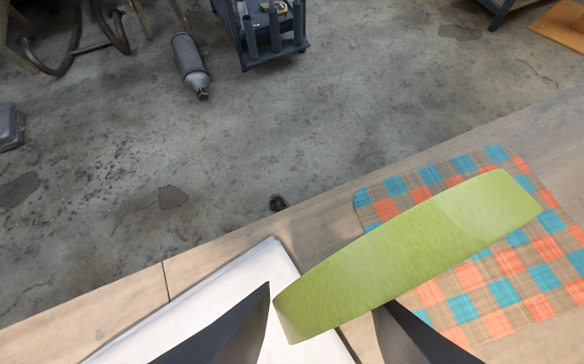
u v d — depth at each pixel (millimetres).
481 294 179
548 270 183
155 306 185
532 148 227
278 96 1460
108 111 1466
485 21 1661
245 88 1497
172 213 1181
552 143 229
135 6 1538
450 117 1346
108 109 1472
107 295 190
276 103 1438
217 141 1344
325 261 86
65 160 1333
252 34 1289
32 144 1387
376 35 1647
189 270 195
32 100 1529
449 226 76
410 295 180
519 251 190
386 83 1467
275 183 1225
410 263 75
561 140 230
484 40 1585
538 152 226
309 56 1590
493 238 74
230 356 77
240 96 1472
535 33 1593
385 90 1445
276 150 1304
